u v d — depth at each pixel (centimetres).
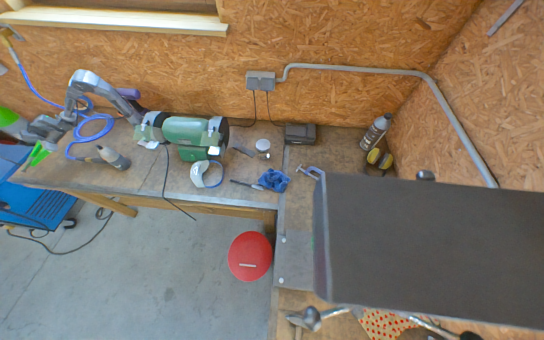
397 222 21.0
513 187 49.5
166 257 155.5
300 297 70.4
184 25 74.5
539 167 44.9
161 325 132.0
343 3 66.7
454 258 19.1
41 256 155.2
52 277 147.2
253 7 70.6
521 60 50.3
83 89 74.8
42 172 99.1
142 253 157.0
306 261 57.6
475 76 62.4
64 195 155.2
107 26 75.8
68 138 111.9
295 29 75.3
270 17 72.7
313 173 99.9
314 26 73.7
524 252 19.4
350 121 114.9
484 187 23.5
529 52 48.8
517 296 17.4
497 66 56.0
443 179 71.0
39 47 94.7
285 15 71.6
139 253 157.0
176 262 153.5
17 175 98.0
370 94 97.2
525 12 50.4
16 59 90.2
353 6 67.1
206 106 117.1
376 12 67.9
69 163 102.3
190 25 74.5
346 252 19.3
